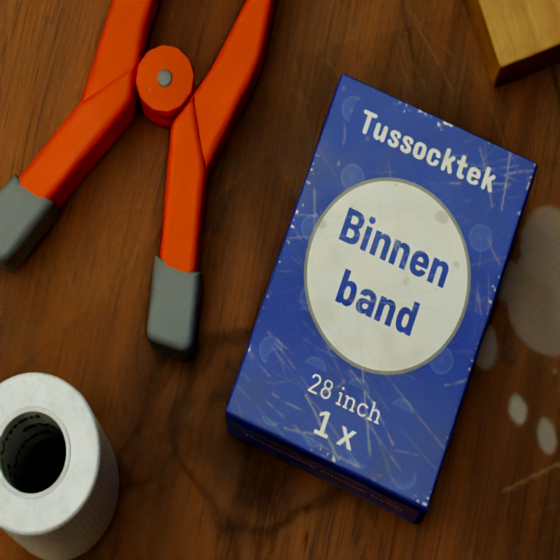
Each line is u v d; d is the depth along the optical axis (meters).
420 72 0.643
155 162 0.637
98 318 0.626
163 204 0.634
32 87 0.642
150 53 0.625
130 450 0.617
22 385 0.544
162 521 0.612
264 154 0.637
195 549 0.610
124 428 0.618
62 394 0.544
